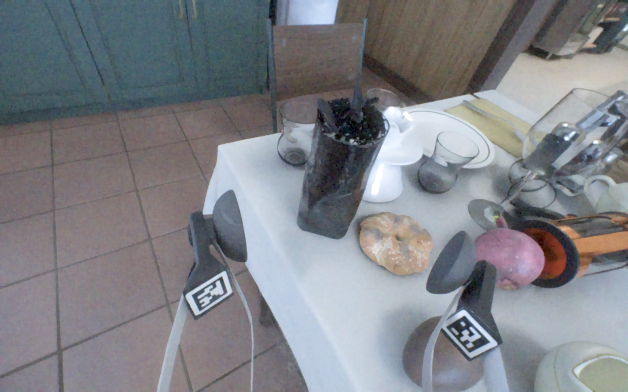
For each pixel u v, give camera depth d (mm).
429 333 242
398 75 2478
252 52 1782
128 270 1024
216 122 1737
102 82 1470
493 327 122
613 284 379
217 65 1723
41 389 765
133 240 1108
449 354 226
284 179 413
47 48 1273
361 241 344
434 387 227
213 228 139
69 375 795
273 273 368
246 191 386
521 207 433
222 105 1879
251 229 399
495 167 530
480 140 565
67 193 1205
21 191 1176
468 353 131
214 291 124
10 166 1254
